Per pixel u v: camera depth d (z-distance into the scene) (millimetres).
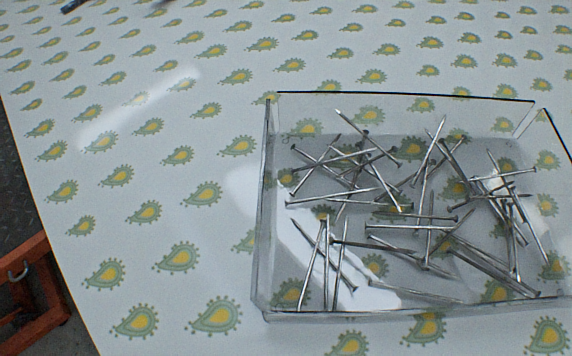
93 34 568
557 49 510
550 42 522
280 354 279
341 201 339
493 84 457
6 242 665
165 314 298
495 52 501
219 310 301
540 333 273
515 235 308
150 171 388
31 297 1053
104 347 279
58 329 1008
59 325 1005
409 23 542
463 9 575
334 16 553
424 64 480
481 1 595
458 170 342
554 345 266
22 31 600
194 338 286
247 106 439
